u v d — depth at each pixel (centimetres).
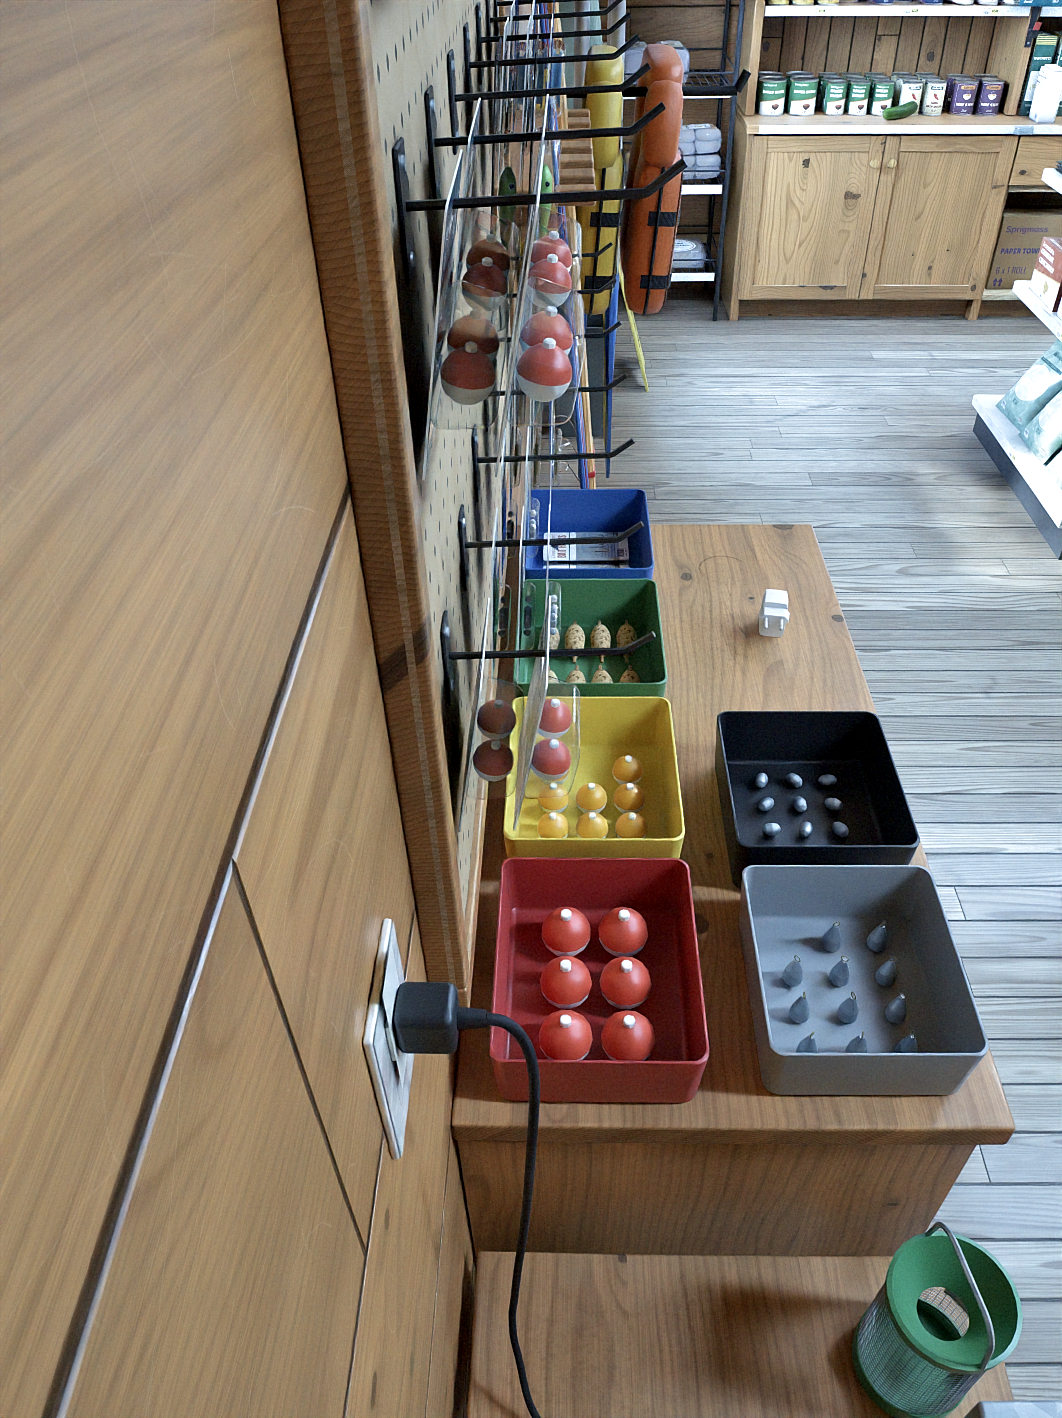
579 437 144.5
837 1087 78.6
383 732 50.8
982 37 382.2
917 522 296.7
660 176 42.1
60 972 18.3
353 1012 43.5
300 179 34.5
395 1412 53.5
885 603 266.5
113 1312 20.2
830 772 106.8
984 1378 80.1
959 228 391.3
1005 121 369.4
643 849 92.4
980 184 380.5
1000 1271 72.9
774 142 373.2
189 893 24.6
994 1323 71.6
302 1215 34.9
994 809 210.6
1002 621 259.5
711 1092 80.5
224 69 26.7
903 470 320.5
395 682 49.5
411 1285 59.3
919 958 88.6
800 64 390.8
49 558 17.9
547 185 74.9
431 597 53.6
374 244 36.1
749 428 344.7
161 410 22.9
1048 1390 131.4
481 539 84.4
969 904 192.4
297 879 34.6
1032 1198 150.6
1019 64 364.1
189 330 24.5
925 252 397.7
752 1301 85.1
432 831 56.5
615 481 318.9
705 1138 79.3
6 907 16.5
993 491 309.5
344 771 41.9
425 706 50.5
